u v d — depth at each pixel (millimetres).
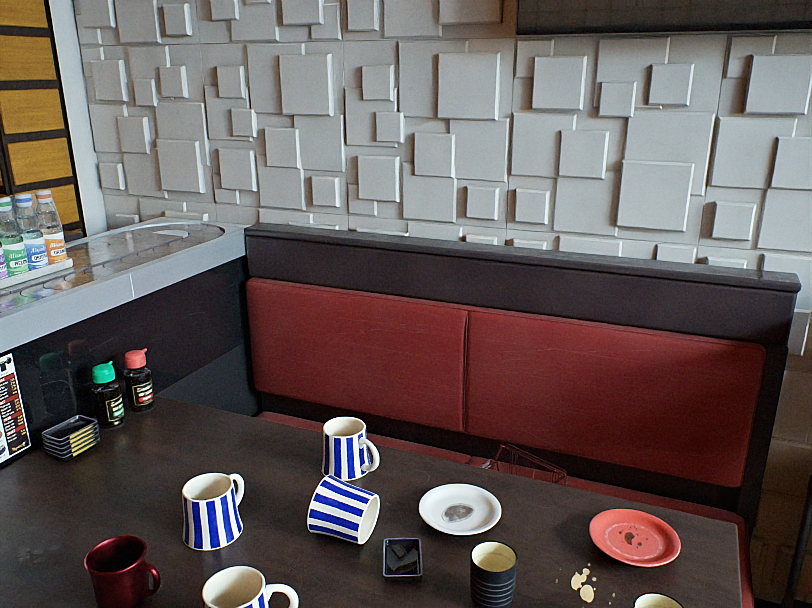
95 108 2329
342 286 1986
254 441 1512
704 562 1138
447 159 1889
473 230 1942
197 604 1051
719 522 1238
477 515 1228
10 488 1344
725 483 1693
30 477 1380
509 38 1744
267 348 2119
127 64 2233
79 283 1592
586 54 1685
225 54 2080
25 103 2130
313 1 1897
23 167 2150
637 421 1723
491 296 1812
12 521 1245
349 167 2034
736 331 1597
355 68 1931
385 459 1441
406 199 1983
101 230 2468
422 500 1253
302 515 1260
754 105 1562
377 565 1133
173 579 1103
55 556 1156
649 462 1749
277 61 2009
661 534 1175
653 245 1763
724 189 1658
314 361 2062
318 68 1952
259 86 2058
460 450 2027
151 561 1143
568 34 1584
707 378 1620
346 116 1978
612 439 1764
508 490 1334
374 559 1147
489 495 1268
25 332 1415
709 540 1191
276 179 2134
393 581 1097
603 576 1107
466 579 1101
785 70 1518
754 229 1659
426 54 1831
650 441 1725
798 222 1611
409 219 2010
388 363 1961
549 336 1748
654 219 1722
